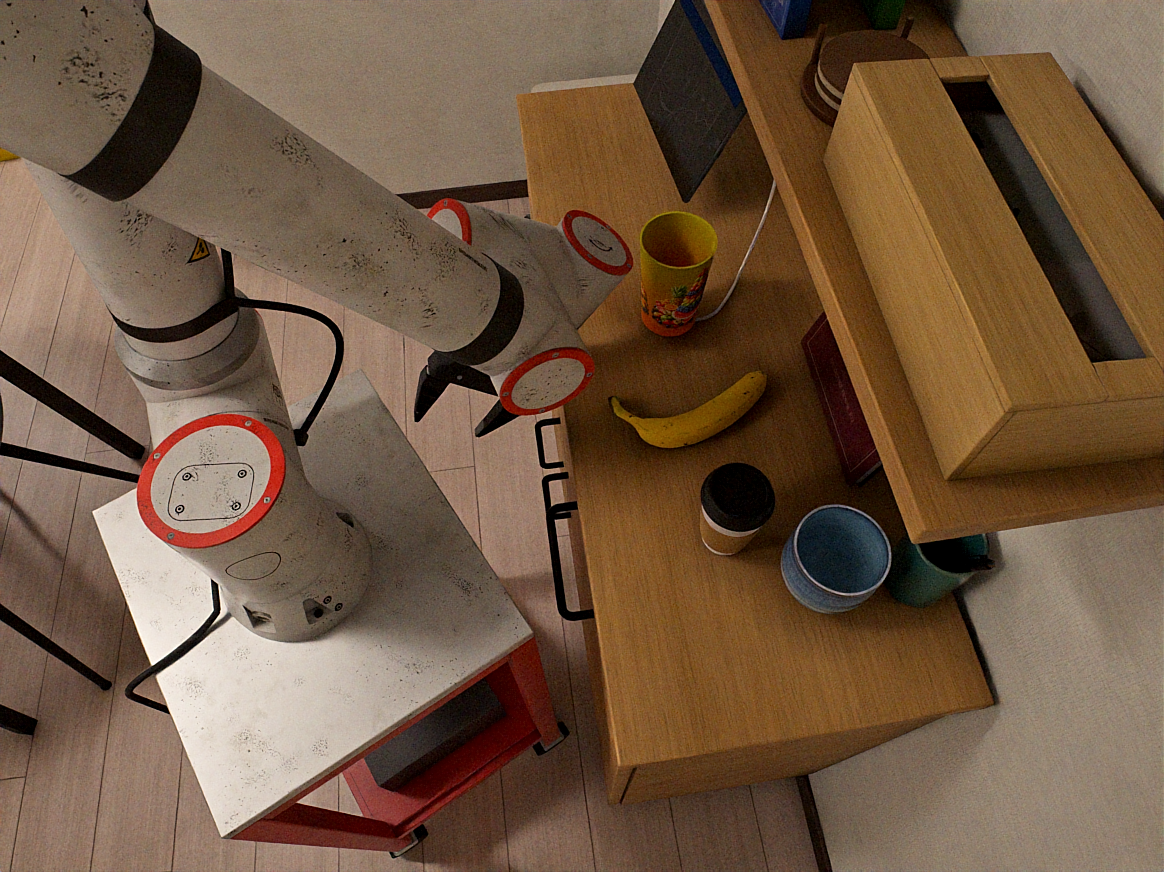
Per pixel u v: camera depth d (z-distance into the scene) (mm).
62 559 1613
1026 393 361
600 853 1333
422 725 1140
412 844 1268
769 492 680
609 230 740
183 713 712
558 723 1386
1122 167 438
